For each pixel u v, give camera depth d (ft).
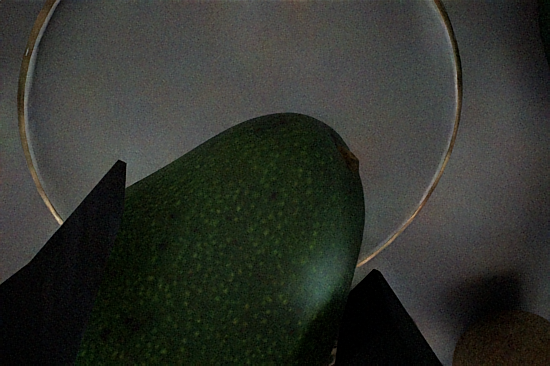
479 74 0.834
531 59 0.835
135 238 0.469
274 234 0.460
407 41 0.693
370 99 0.753
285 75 0.787
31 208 0.831
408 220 0.681
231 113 0.796
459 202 0.899
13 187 0.818
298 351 0.477
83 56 0.701
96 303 0.460
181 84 0.776
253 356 0.459
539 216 0.923
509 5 0.806
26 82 0.585
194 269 0.454
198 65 0.771
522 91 0.850
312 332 0.483
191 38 0.758
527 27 0.819
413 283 0.939
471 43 0.818
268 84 0.789
